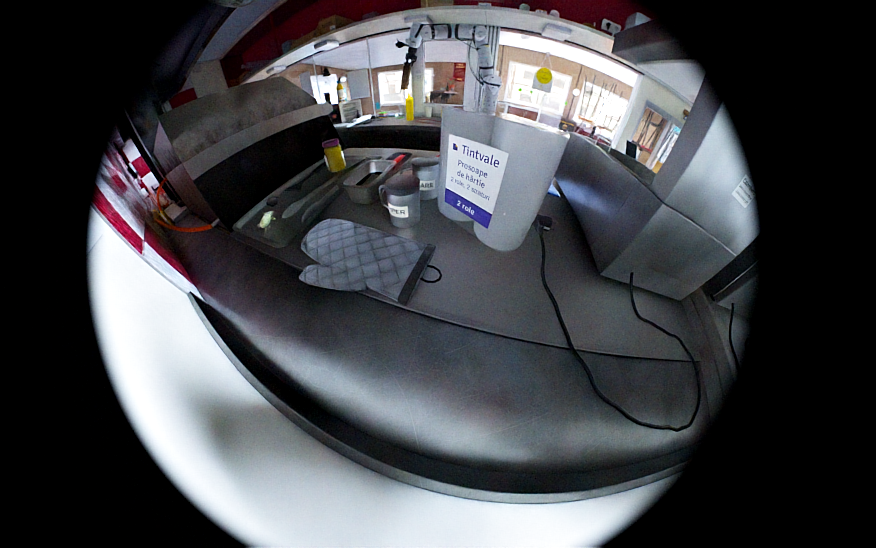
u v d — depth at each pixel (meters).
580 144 0.384
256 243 0.363
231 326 0.222
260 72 1.124
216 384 0.083
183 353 0.075
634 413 0.121
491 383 0.193
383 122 1.408
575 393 0.167
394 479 0.092
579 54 1.543
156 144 0.206
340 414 0.166
